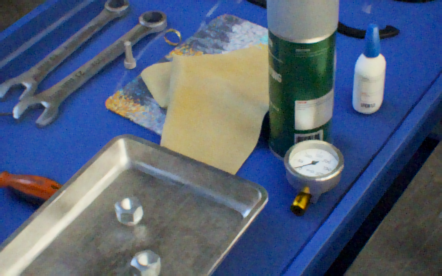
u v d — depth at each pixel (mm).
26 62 1057
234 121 933
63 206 850
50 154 933
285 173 897
